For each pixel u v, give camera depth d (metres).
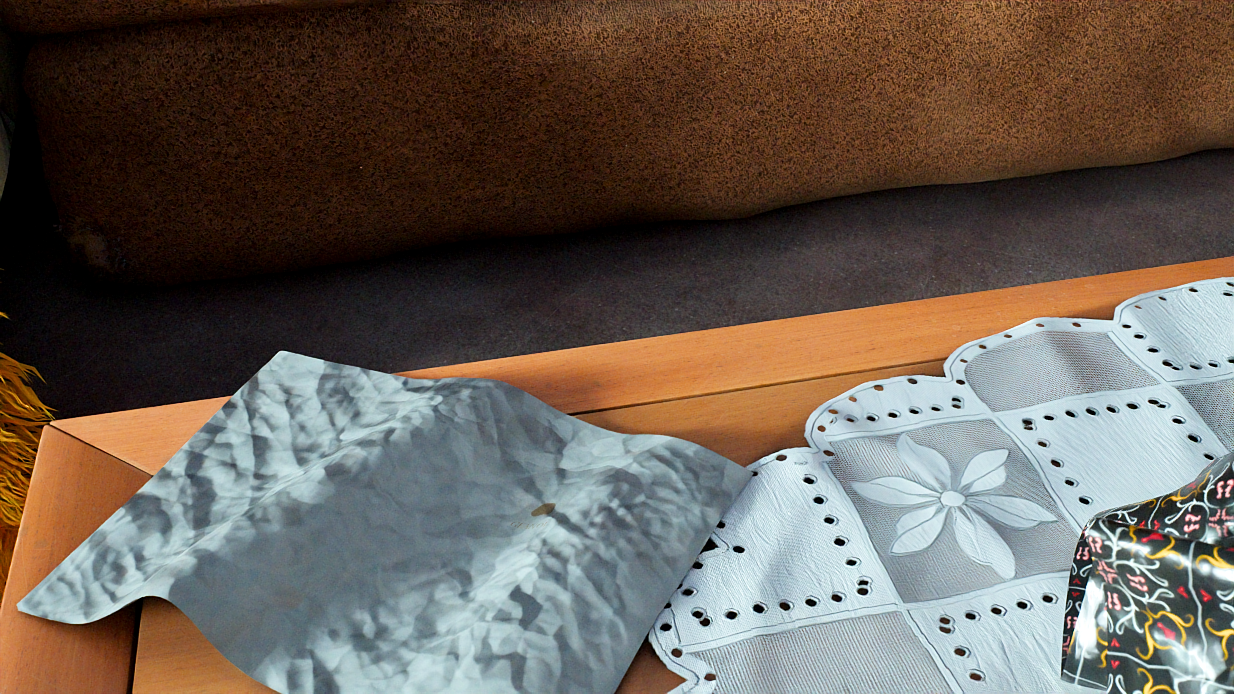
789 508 0.555
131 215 0.894
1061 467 0.580
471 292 0.955
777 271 0.973
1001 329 0.678
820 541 0.540
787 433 0.607
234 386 0.855
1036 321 0.675
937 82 0.952
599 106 0.895
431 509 0.554
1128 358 0.651
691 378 0.643
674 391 0.634
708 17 0.882
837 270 0.974
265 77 0.841
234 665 0.480
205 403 0.629
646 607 0.503
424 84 0.861
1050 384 0.631
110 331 0.911
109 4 0.805
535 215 0.953
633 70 0.881
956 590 0.517
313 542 0.517
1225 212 1.047
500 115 0.888
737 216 1.023
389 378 0.642
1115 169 1.109
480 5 0.854
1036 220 1.032
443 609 0.510
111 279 0.937
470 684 0.465
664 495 0.551
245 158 0.871
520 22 0.859
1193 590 0.406
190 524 0.552
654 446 0.582
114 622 0.508
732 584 0.519
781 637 0.495
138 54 0.834
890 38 0.921
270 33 0.841
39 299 0.945
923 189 1.076
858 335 0.674
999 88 0.970
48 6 0.806
